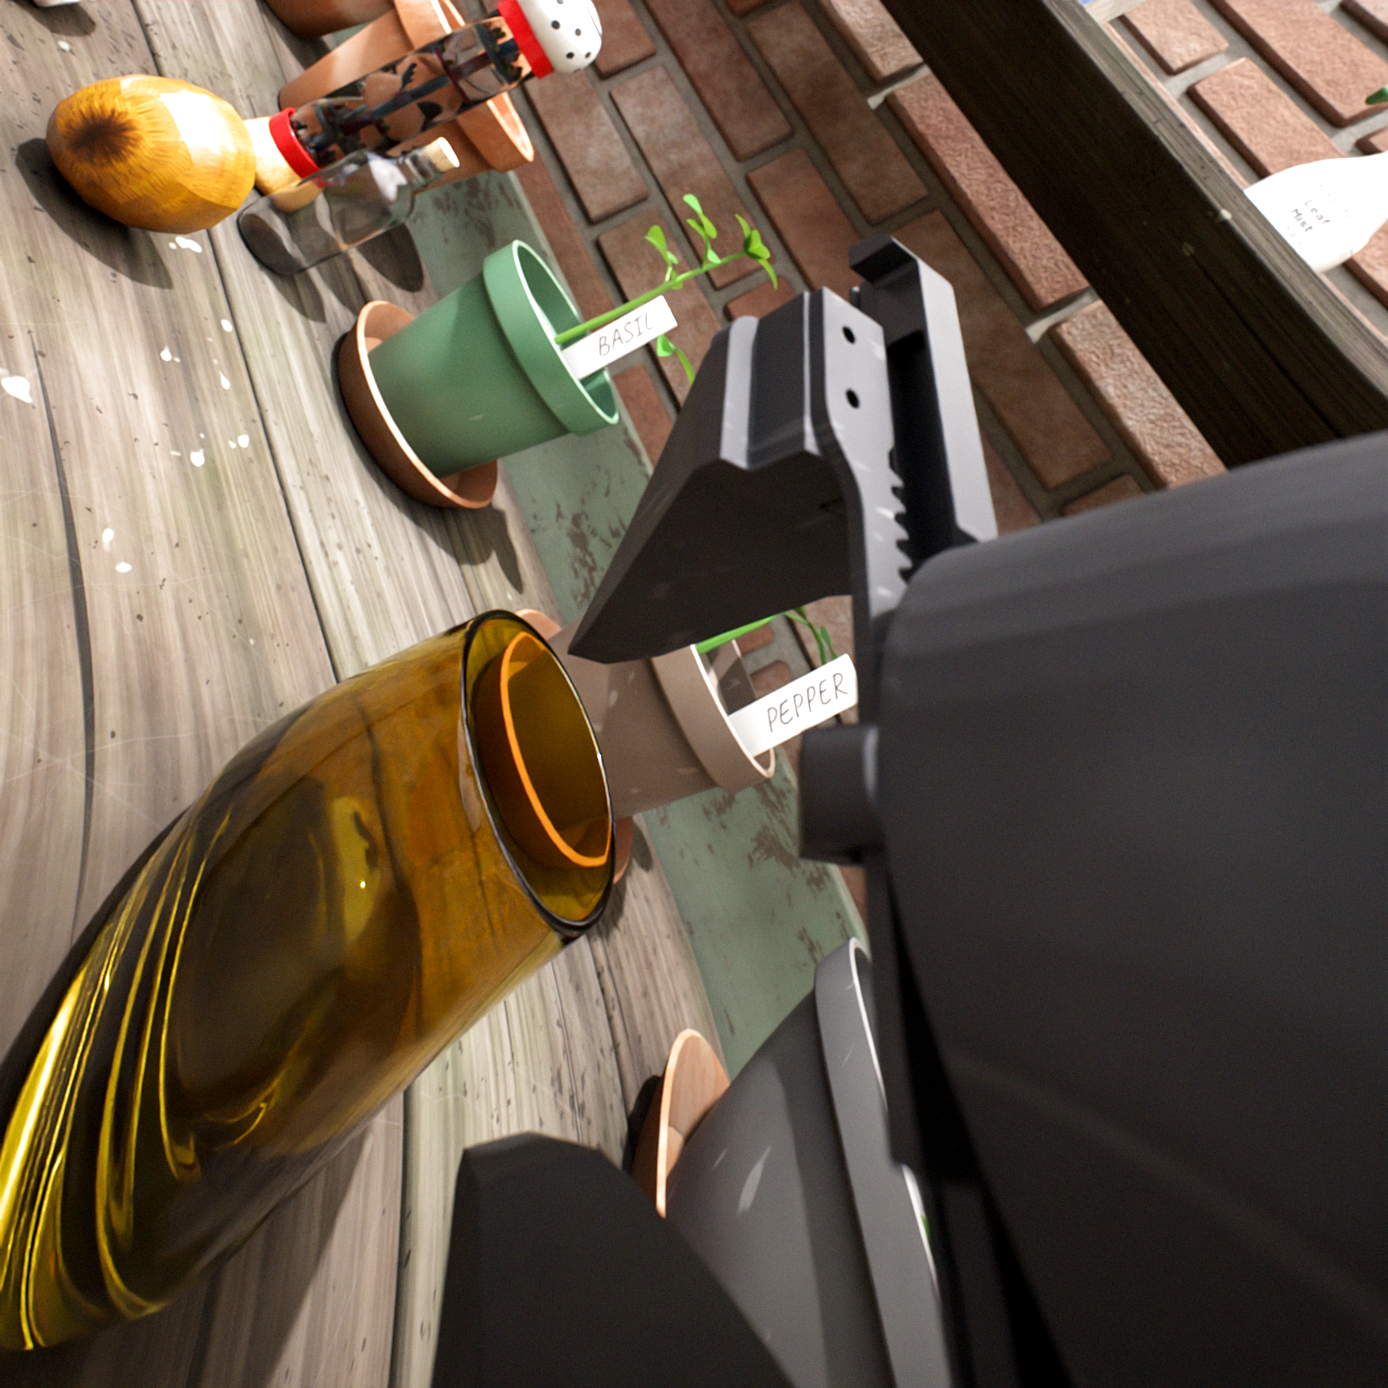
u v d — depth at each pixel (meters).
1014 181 0.605
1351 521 0.054
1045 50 0.482
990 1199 0.073
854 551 0.096
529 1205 0.105
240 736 0.216
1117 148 0.463
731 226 0.648
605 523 0.514
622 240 0.653
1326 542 0.053
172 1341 0.183
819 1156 0.283
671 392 0.610
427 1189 0.231
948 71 0.618
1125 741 0.054
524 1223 0.103
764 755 0.368
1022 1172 0.057
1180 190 0.428
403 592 0.330
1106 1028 0.052
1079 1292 0.056
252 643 0.235
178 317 0.279
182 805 0.196
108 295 0.252
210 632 0.223
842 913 0.433
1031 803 0.057
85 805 0.180
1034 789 0.057
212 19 0.442
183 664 0.210
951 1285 0.073
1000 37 0.522
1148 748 0.053
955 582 0.077
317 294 0.393
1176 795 0.051
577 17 0.389
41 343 0.221
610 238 0.655
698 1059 0.348
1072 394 0.576
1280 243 0.401
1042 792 0.056
